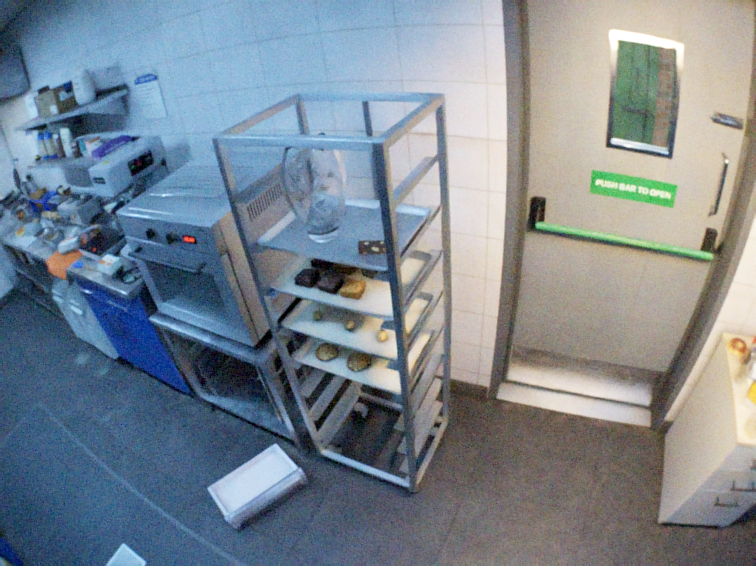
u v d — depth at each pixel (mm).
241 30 1575
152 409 2385
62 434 2218
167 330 1982
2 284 3554
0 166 3321
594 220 1541
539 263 1771
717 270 1312
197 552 1623
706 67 992
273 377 1711
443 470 1895
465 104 1390
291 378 1601
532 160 1533
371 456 2018
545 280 1803
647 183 1345
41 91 2181
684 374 1527
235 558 1602
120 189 1838
